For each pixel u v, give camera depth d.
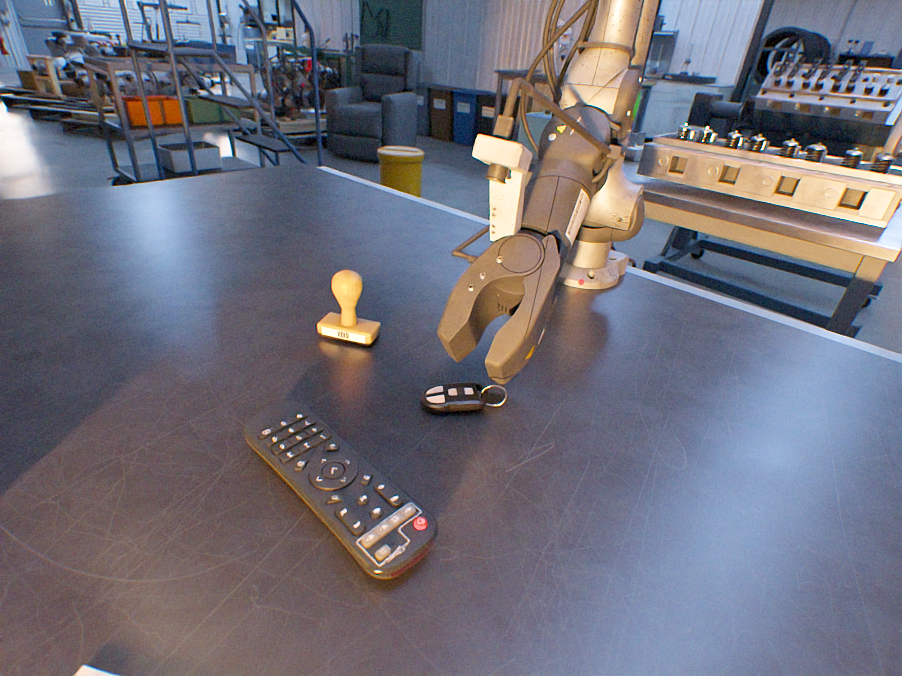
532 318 0.410
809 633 0.283
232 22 14.231
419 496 0.351
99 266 0.645
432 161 5.378
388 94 5.268
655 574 0.310
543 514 0.344
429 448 0.393
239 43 14.573
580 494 0.362
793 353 0.559
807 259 0.983
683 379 0.500
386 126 4.891
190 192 0.955
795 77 2.181
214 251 0.712
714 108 2.558
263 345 0.507
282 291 0.615
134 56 2.735
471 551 0.316
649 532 0.337
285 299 0.597
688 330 0.592
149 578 0.288
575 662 0.262
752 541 0.335
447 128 6.417
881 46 8.833
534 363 0.509
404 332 0.547
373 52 5.164
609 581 0.303
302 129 5.679
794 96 2.151
